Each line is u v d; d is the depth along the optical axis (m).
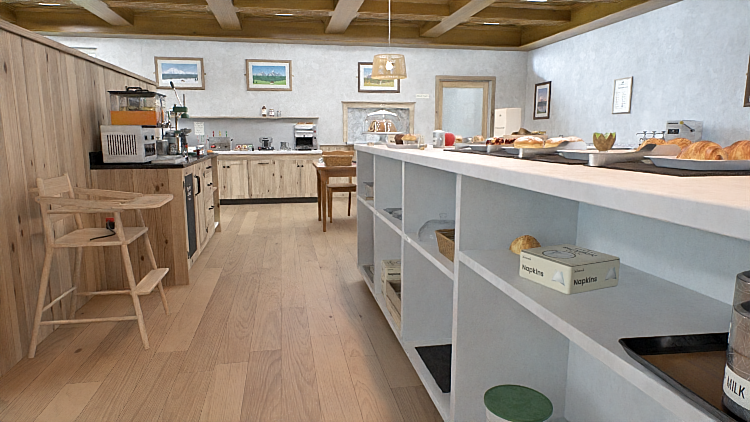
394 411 1.973
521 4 6.740
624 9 5.766
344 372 2.294
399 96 8.436
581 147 1.567
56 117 2.888
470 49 8.509
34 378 2.238
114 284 3.517
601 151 1.413
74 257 3.077
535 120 8.548
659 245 1.264
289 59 8.005
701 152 1.040
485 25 8.110
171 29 7.349
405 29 7.988
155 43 7.601
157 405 2.017
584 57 7.124
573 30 6.926
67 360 2.415
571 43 7.430
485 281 1.587
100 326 2.838
